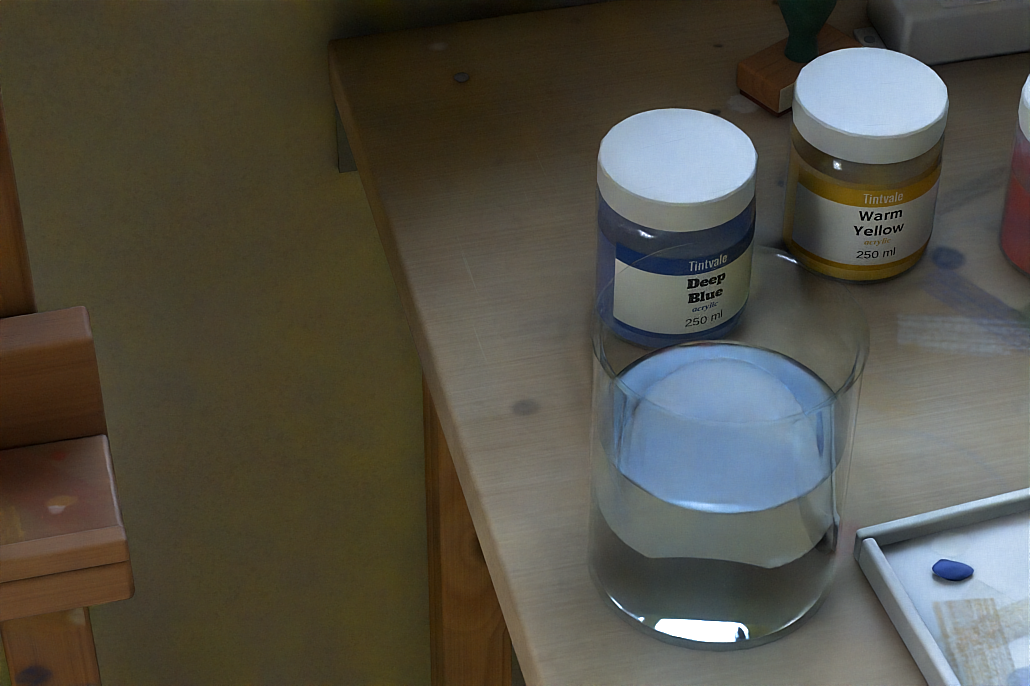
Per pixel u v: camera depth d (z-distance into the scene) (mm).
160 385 1443
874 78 1116
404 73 1267
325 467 1521
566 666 968
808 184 1116
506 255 1157
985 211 1184
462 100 1250
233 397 1464
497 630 1525
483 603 1505
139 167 1335
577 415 1076
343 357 1464
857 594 997
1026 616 977
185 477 1497
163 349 1425
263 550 1556
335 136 1354
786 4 1215
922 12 1249
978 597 985
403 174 1204
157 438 1470
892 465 1053
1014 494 1017
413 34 1294
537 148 1220
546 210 1183
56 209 1340
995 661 960
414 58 1277
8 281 954
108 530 924
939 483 1045
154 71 1296
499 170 1206
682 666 968
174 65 1297
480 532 1048
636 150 1075
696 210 1050
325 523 1554
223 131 1333
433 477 1444
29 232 1346
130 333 1411
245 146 1343
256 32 1296
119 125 1313
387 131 1230
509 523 1026
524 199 1189
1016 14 1261
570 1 1333
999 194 1194
